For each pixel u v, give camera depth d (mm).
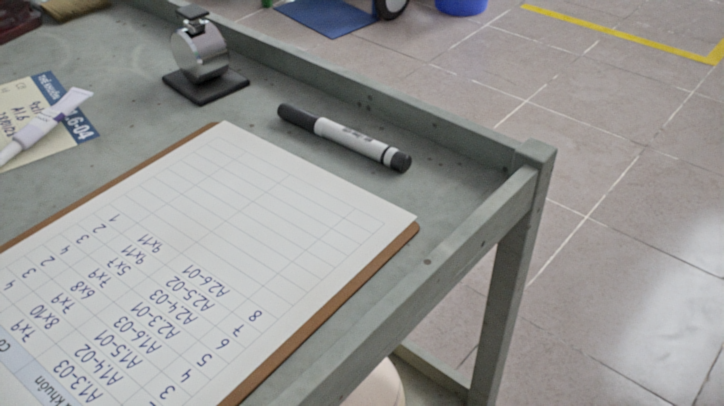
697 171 1860
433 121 524
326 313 395
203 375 362
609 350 1387
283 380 363
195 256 434
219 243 444
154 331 386
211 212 469
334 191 485
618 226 1685
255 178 499
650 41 2482
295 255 434
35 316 396
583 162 1899
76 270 426
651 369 1348
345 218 462
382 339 369
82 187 498
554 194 1789
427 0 2803
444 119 515
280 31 2590
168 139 546
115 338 383
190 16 557
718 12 2678
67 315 397
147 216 466
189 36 565
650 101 2152
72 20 727
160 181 497
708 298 1494
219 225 458
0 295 410
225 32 657
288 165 511
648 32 2542
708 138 1984
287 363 371
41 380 361
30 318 395
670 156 1917
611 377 1335
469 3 2629
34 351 376
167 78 612
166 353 374
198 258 433
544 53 2418
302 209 470
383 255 433
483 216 425
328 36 2536
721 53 2402
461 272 427
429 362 733
